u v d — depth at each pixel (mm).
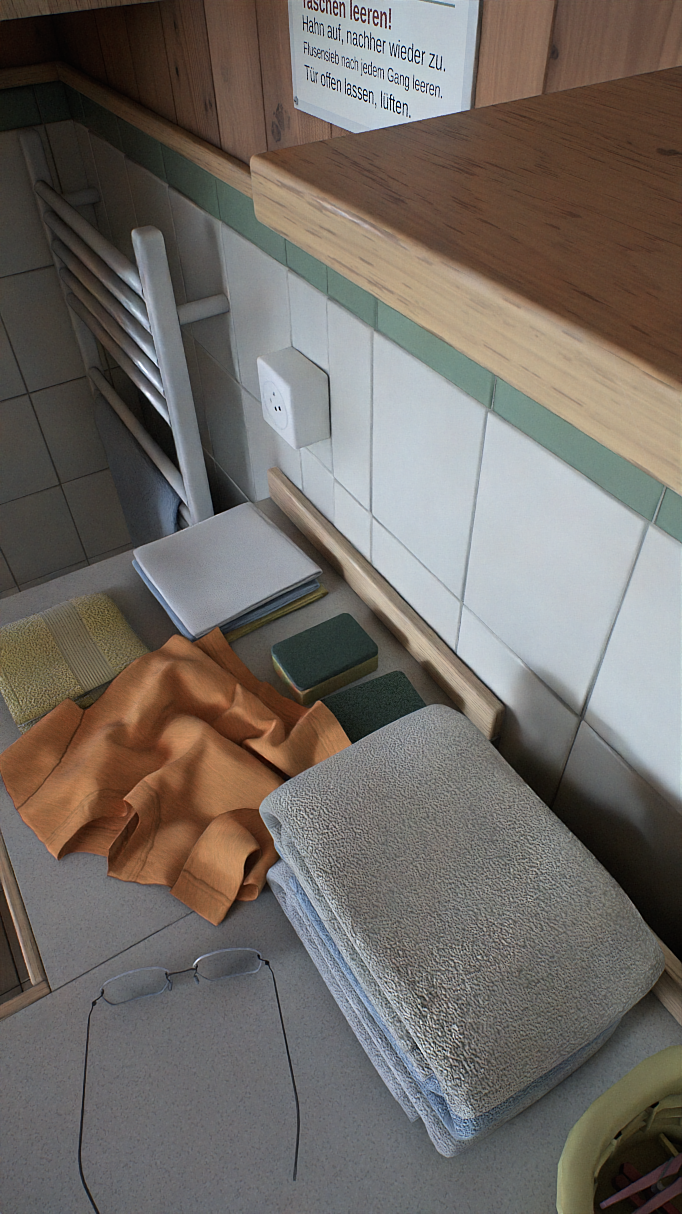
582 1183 408
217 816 663
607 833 635
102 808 671
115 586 888
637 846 604
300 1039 551
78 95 1085
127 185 1054
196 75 760
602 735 586
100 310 1101
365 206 208
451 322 187
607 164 226
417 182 220
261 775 675
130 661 778
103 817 678
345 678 764
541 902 471
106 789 680
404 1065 500
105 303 1031
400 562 774
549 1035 434
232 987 577
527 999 437
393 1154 501
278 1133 511
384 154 240
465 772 527
